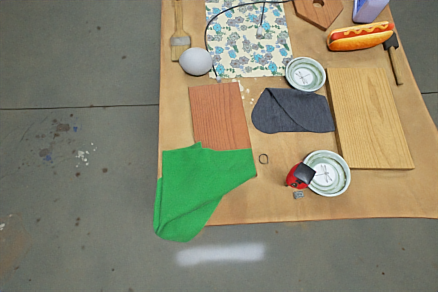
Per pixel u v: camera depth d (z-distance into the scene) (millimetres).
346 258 1280
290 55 656
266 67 642
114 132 1494
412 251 1304
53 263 1248
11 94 1568
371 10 648
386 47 660
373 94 599
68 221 1315
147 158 1442
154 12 1828
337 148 568
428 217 523
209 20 692
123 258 1259
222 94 591
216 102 583
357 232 1324
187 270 1245
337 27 694
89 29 1761
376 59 658
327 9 699
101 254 1263
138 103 1566
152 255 1266
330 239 1309
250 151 541
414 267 1281
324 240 1307
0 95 1563
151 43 1730
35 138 1471
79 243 1279
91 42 1722
